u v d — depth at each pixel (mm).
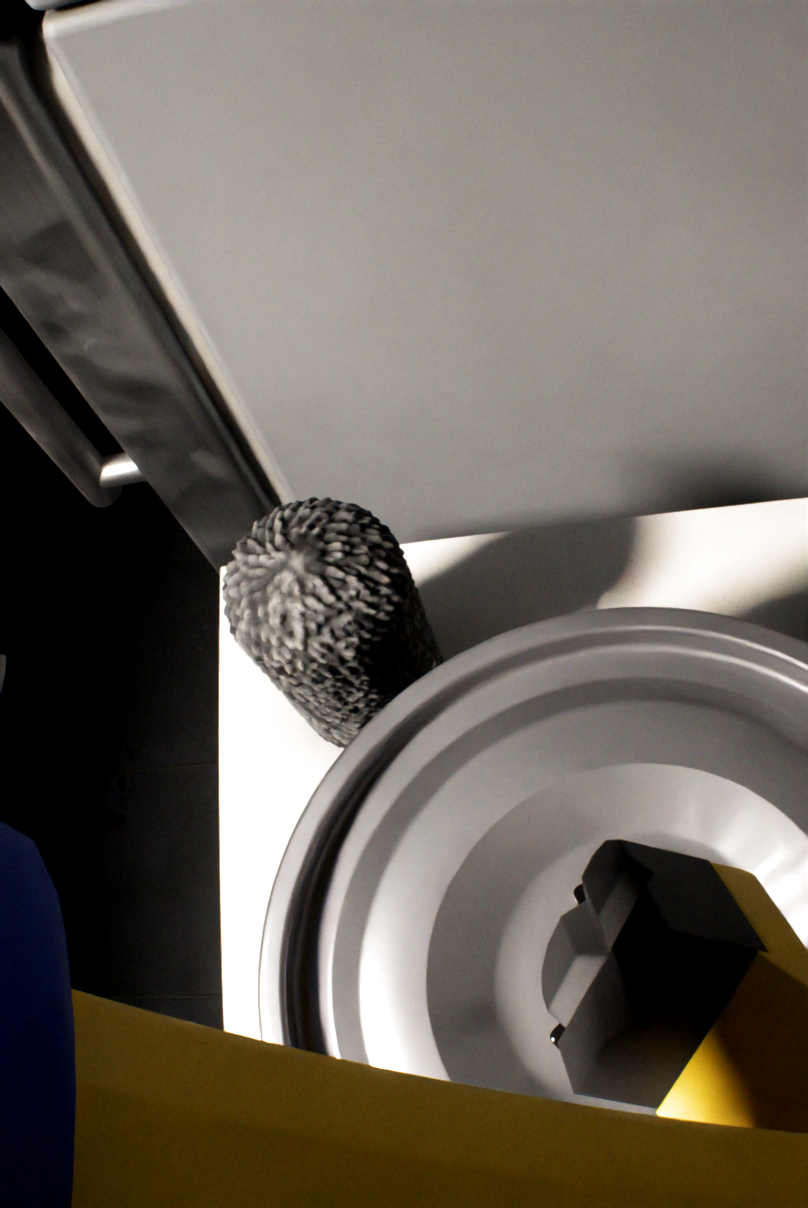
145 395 420
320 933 272
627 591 401
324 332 390
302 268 355
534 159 311
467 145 305
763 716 269
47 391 479
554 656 290
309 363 408
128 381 410
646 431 469
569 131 300
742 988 76
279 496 528
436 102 288
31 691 1409
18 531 1516
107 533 1486
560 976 90
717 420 462
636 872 85
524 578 410
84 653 1418
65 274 346
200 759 1331
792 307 384
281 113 288
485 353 408
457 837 265
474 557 417
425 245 347
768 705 275
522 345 404
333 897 275
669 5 254
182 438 453
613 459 491
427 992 251
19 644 1441
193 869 1277
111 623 1428
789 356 415
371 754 278
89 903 1280
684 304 383
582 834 266
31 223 320
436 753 285
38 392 470
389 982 254
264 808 392
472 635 405
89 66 263
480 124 296
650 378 429
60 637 1434
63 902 1286
